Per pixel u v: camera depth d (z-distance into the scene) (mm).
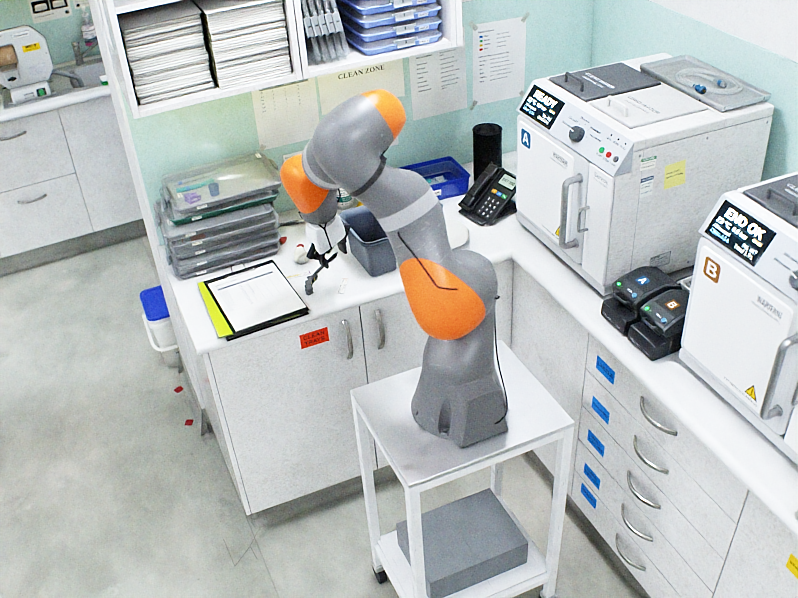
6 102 3963
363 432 2241
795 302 1624
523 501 2884
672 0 2515
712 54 2421
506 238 2622
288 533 2843
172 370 3593
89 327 3889
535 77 2963
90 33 4267
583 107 2221
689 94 2244
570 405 2532
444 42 2337
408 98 2807
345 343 2517
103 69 4347
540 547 2720
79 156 4106
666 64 2426
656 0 2585
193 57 2109
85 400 3469
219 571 2728
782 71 2184
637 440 2215
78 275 4265
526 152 2445
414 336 2615
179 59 2100
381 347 2561
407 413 2087
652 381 2049
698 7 2418
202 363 2459
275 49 2172
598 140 2141
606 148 2112
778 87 2216
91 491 3049
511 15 2786
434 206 1774
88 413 3402
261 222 2565
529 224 2590
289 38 2161
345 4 2430
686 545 2121
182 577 2715
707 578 2065
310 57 2311
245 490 2688
